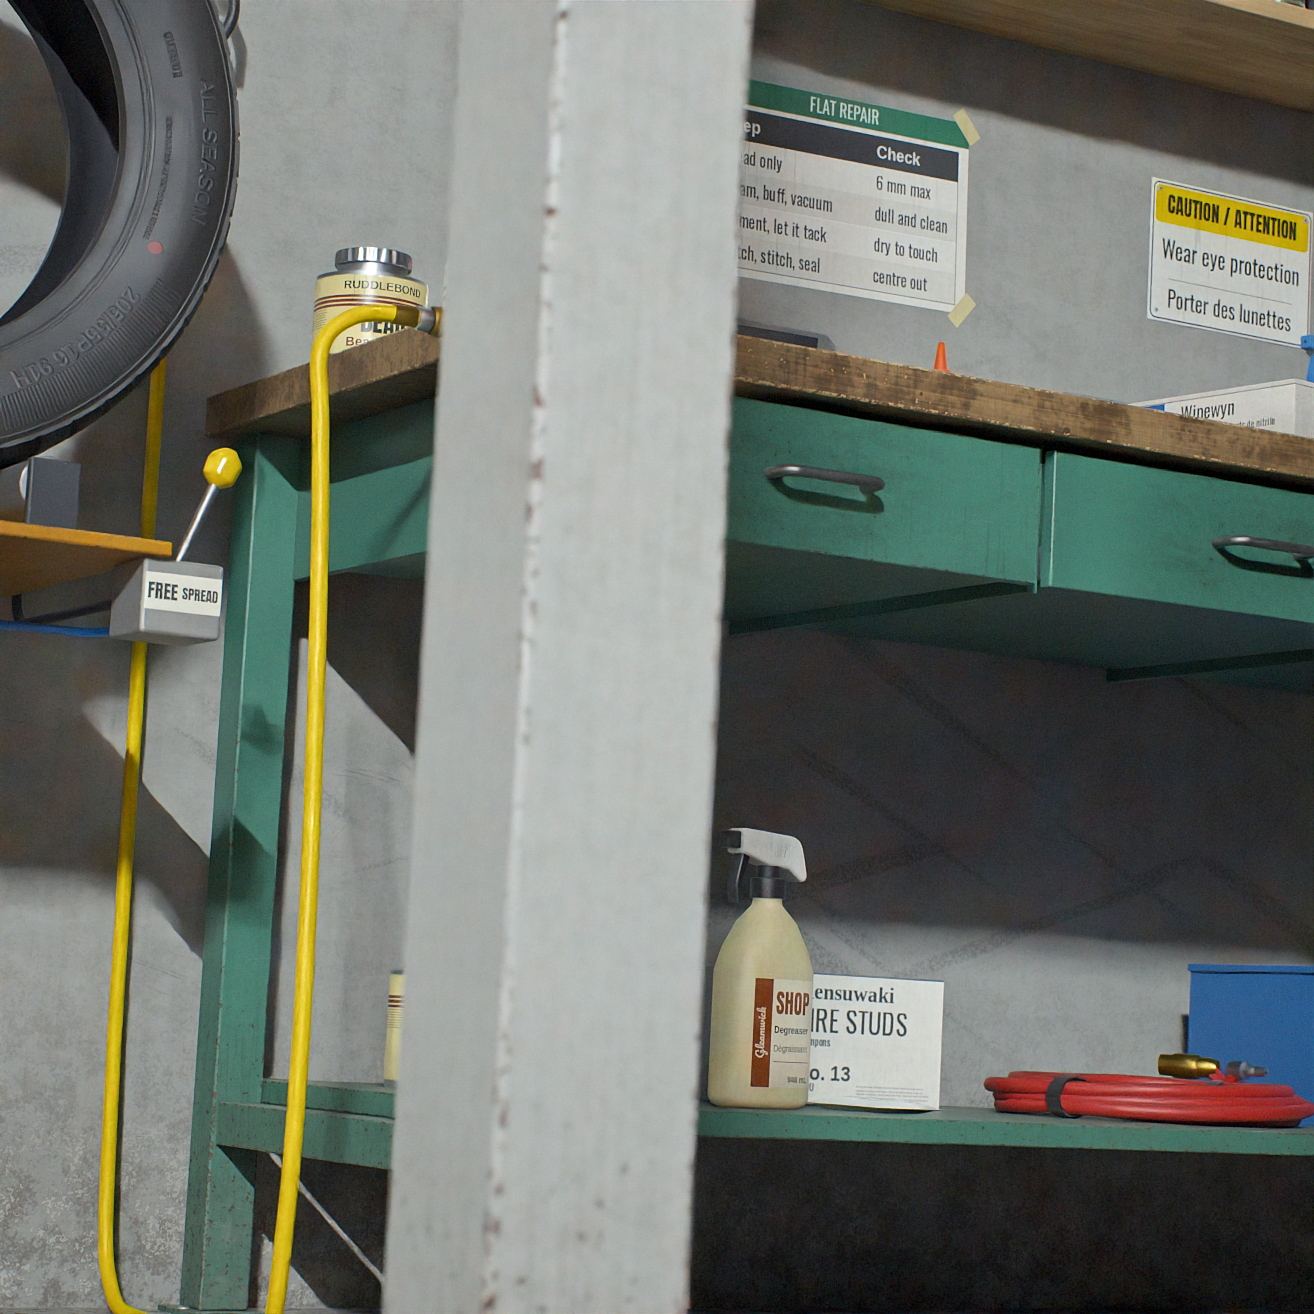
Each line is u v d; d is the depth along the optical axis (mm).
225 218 2787
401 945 3260
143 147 2772
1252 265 3902
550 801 1253
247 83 3242
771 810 3498
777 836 2997
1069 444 2979
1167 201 3841
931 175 3667
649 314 1291
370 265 3108
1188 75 3840
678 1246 1268
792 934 2985
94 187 2923
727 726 3477
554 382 1267
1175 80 3864
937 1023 3270
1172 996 3761
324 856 3224
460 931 1272
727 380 1308
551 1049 1245
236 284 3220
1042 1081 3235
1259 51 3734
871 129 3629
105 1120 3044
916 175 3656
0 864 3053
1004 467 2931
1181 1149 3057
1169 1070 3501
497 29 1326
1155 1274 3719
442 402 1335
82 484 3122
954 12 3651
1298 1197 3837
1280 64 3779
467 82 1345
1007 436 2955
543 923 1247
